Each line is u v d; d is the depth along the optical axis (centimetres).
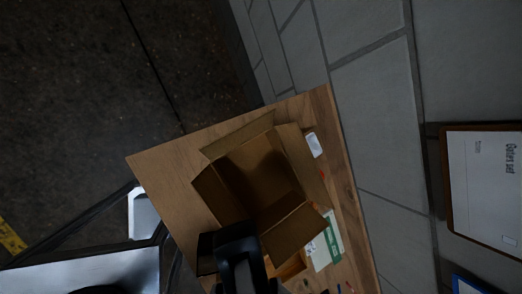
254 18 73.5
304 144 37.1
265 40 72.5
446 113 27.6
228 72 135.3
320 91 51.0
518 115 21.3
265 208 55.9
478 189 25.7
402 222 44.8
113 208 118.5
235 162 50.4
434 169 32.6
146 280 54.0
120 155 116.4
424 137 32.1
